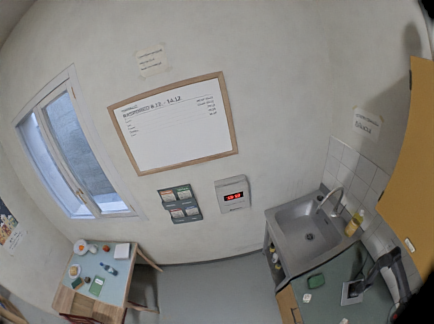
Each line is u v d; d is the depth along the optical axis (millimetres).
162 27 570
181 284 1300
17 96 591
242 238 1283
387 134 347
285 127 810
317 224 927
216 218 1113
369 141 485
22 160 838
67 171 902
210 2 518
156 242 1266
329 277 424
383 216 226
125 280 848
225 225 1162
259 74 683
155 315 917
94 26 519
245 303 937
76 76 628
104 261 1024
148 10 522
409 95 163
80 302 753
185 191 961
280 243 792
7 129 686
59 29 474
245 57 647
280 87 711
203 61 654
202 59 650
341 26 398
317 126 812
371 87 388
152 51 619
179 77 683
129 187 954
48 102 671
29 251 700
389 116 315
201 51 633
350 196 660
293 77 685
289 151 881
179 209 1037
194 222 1125
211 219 1116
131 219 1106
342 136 716
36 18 368
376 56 280
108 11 493
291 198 1077
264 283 1087
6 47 360
